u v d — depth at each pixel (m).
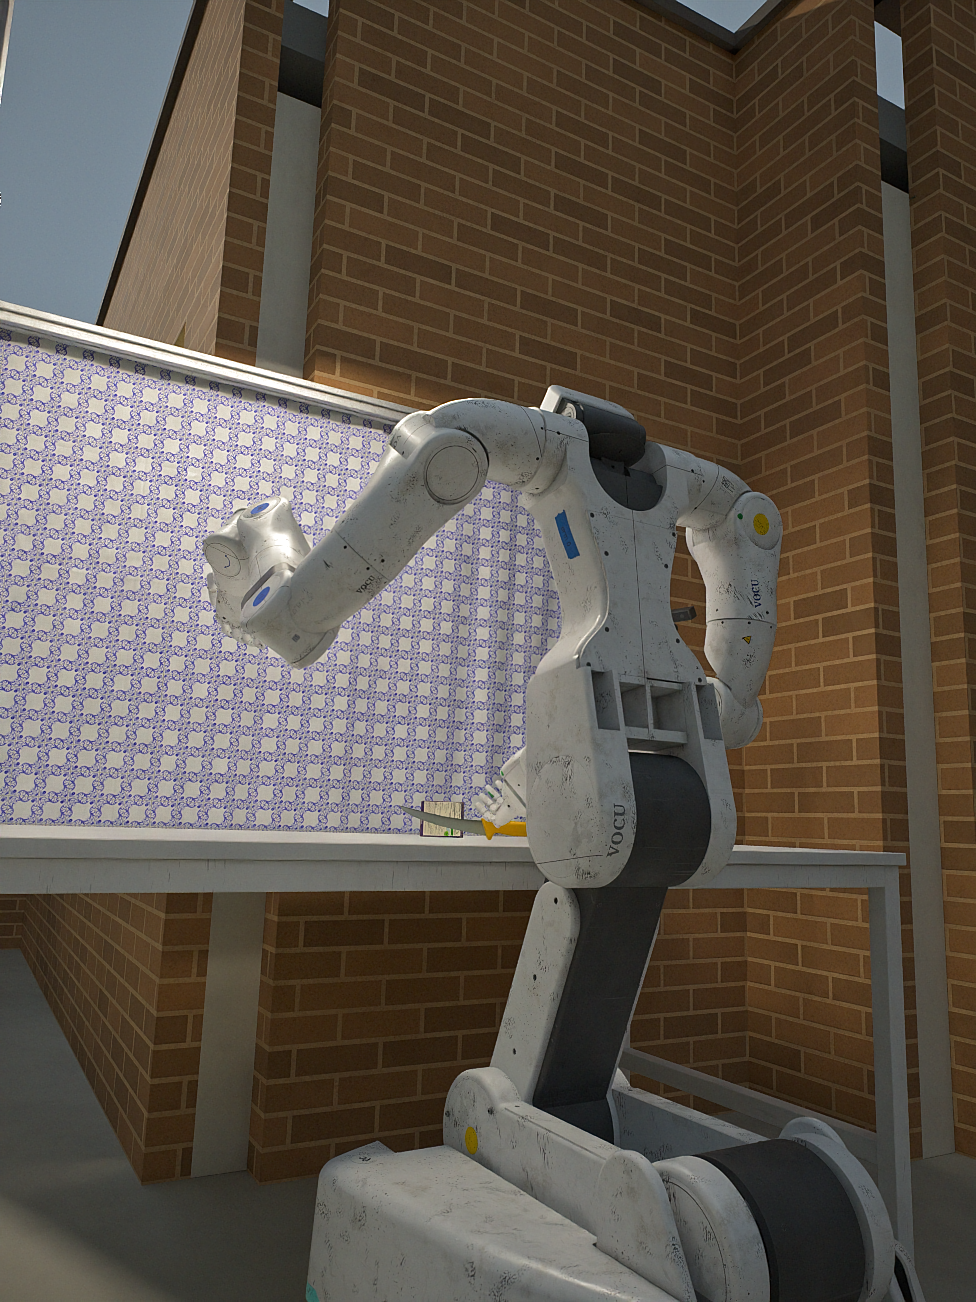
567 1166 0.991
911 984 2.383
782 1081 2.594
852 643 2.554
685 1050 2.607
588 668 1.070
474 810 2.357
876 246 2.722
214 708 2.076
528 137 2.773
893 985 1.759
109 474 2.039
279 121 2.499
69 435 2.004
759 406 2.968
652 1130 1.127
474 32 2.729
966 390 2.670
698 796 1.088
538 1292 0.842
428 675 2.344
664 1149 1.107
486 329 2.609
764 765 2.781
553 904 1.124
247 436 2.198
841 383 2.689
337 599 1.107
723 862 1.108
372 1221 1.007
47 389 1.997
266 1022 2.104
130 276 4.213
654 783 1.065
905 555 2.599
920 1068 2.358
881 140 2.814
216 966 2.137
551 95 2.838
